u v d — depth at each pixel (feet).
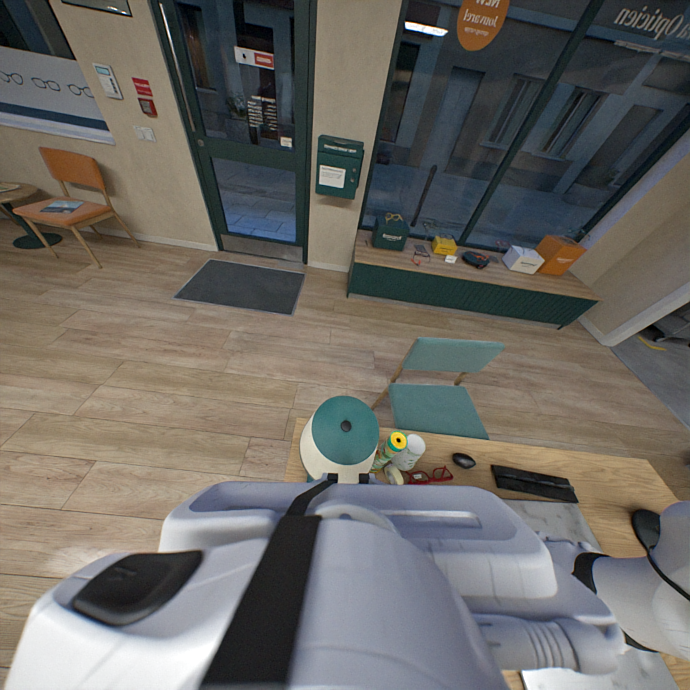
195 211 7.585
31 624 0.189
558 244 7.090
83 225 6.414
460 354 3.219
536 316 7.694
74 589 0.209
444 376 5.994
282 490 0.502
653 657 1.497
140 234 8.301
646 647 1.220
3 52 5.568
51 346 5.065
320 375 5.497
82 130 6.528
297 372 5.467
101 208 6.722
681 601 1.074
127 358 5.115
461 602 0.208
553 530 1.905
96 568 0.233
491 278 6.905
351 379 5.538
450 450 2.286
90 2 4.624
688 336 8.020
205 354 5.462
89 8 4.672
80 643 0.168
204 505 0.423
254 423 4.524
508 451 2.360
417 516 0.417
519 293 7.041
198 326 6.023
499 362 6.627
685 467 5.141
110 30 4.880
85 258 7.306
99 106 5.802
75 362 4.885
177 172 6.775
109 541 3.175
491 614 0.278
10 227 7.903
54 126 6.506
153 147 6.361
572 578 0.326
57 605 0.193
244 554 0.221
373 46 4.789
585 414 5.772
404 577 0.185
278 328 6.363
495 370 6.388
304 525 0.234
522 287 6.824
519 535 0.350
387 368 5.920
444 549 0.323
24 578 2.862
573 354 7.332
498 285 6.885
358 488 0.511
